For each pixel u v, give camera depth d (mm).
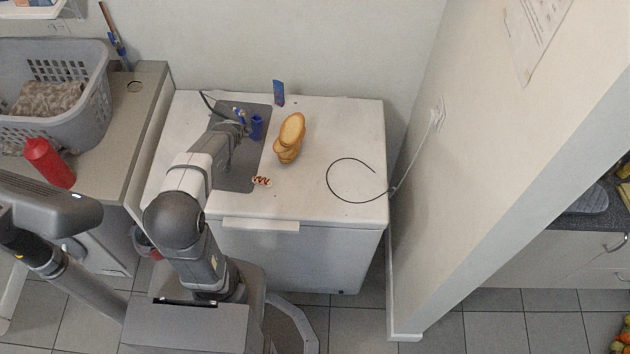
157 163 1378
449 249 1149
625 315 1989
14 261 1919
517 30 775
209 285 838
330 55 1509
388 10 1327
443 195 1241
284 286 1918
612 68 495
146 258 2082
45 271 567
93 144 1316
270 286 1930
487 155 917
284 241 1461
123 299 809
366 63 1533
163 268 1092
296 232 1299
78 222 490
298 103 1534
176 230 636
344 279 1788
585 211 1242
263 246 1511
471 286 1214
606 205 1251
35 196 481
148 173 1459
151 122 1455
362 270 1680
